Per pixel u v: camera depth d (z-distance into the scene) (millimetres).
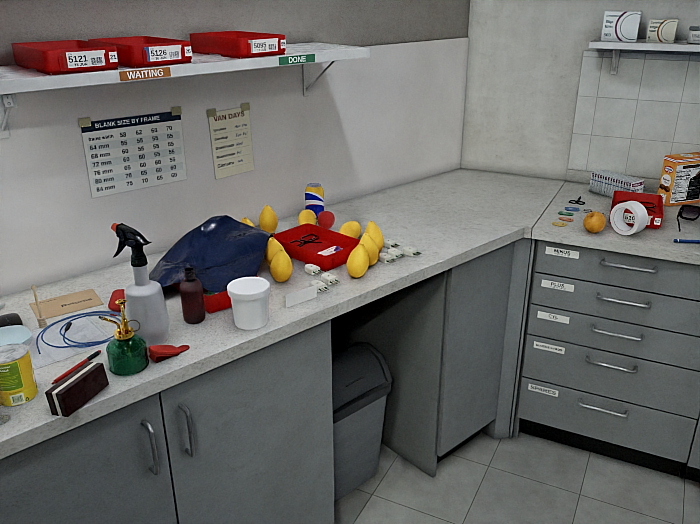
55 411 1266
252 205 2224
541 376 2439
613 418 2369
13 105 1405
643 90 2498
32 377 1317
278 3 2068
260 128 2153
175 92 1914
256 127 2141
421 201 2500
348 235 2077
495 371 2442
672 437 2294
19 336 1525
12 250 1736
